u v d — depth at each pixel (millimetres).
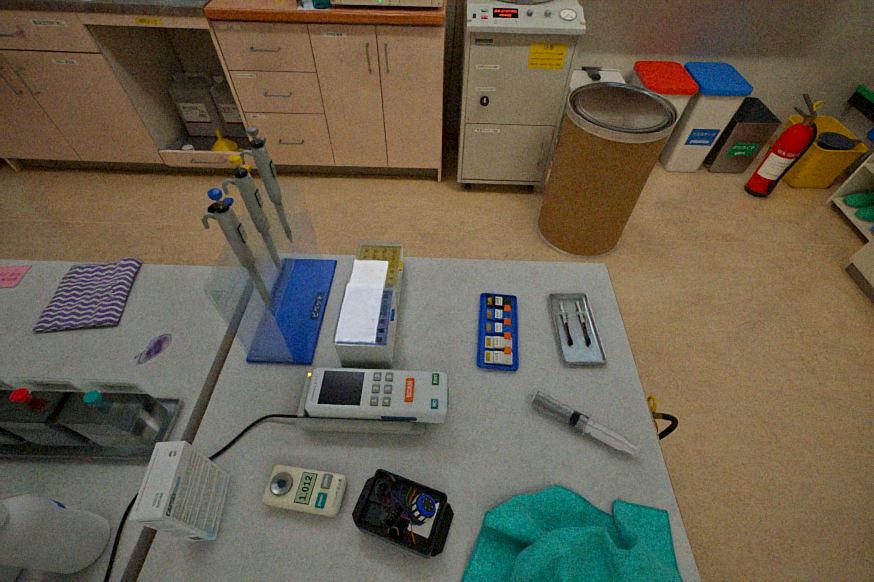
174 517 486
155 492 477
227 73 1915
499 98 1887
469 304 846
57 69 1909
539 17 1665
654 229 2155
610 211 1790
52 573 553
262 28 1767
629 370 756
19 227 2091
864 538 1285
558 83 1827
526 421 693
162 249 2010
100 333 788
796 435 1482
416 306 840
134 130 2133
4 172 2373
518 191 2334
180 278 877
